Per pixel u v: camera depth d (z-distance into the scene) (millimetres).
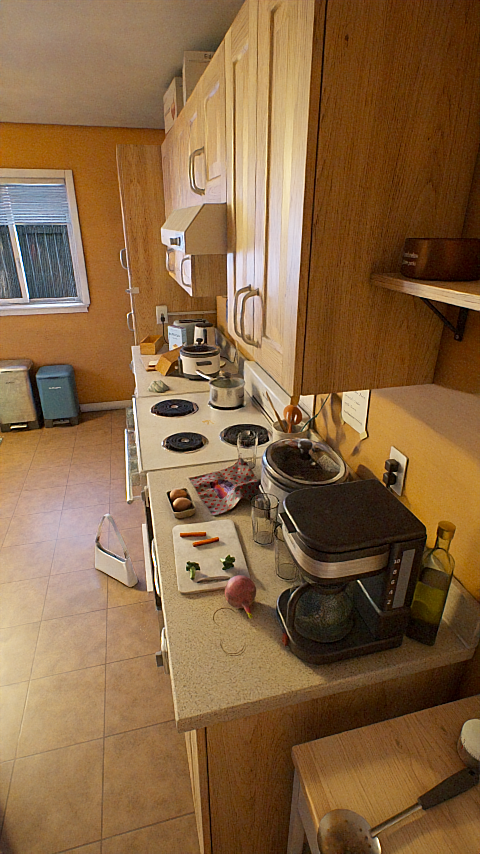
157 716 1686
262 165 938
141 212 2840
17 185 3540
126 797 1449
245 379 2307
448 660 917
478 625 890
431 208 812
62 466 3412
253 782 951
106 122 3348
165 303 3110
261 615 998
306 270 804
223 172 1270
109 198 3696
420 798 715
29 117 3181
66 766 1532
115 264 3914
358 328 876
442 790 723
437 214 819
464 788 728
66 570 2394
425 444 1024
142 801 1439
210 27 1715
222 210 1284
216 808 958
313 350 872
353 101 708
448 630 960
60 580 2327
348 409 1368
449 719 841
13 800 1442
